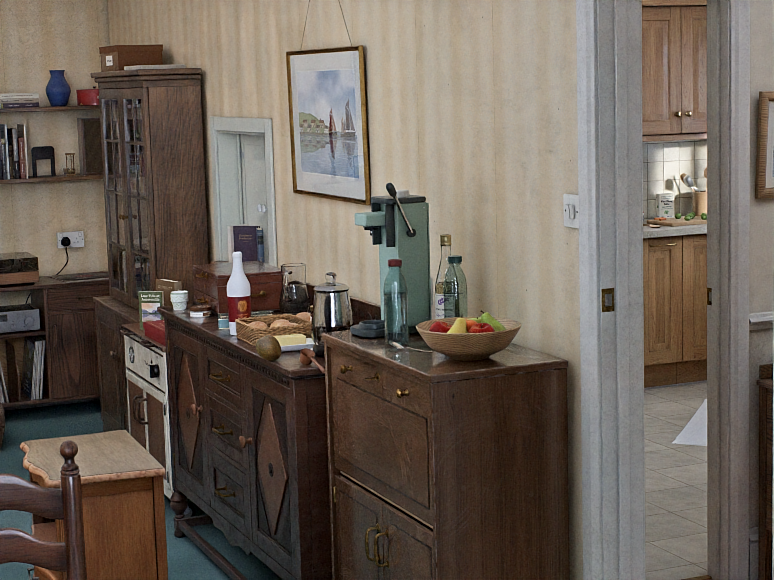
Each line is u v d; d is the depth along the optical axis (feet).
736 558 17.461
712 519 17.624
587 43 12.595
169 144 22.705
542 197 13.614
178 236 22.914
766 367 17.238
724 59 16.788
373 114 17.021
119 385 24.336
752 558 17.528
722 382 17.299
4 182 27.043
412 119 16.064
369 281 17.516
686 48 28.725
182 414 19.300
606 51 12.577
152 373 20.526
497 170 14.373
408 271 14.710
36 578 14.378
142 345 20.577
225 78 21.936
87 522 13.844
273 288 18.849
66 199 28.324
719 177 17.038
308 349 15.392
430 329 13.436
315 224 19.001
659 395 27.902
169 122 22.668
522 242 14.028
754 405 17.389
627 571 13.180
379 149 16.943
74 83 28.146
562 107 13.163
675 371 28.665
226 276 18.621
